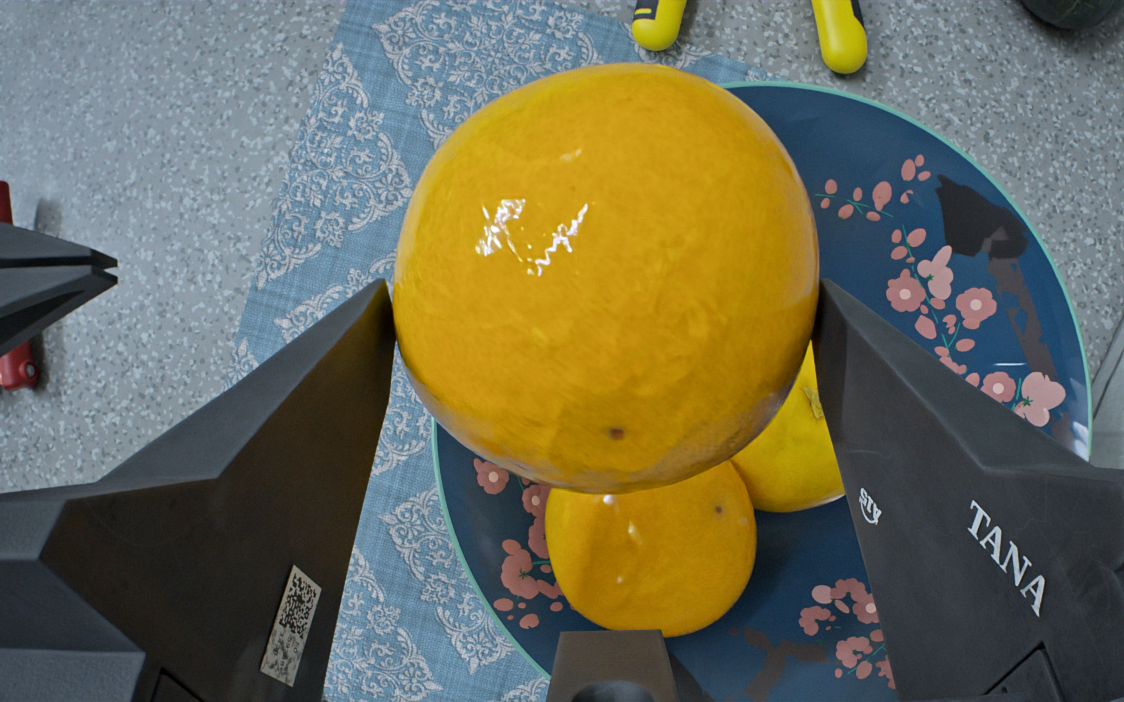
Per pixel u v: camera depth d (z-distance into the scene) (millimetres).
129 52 272
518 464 114
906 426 94
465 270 90
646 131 86
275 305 294
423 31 283
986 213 238
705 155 87
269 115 284
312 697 98
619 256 86
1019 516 73
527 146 87
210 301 293
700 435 108
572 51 289
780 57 299
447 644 322
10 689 57
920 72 304
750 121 95
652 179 85
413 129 289
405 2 280
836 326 111
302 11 278
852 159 239
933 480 90
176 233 287
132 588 59
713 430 108
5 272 94
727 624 286
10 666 58
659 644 62
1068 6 275
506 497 249
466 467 237
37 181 276
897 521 101
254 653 82
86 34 268
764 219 92
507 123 91
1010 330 254
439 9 282
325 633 101
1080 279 324
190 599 69
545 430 102
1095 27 306
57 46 267
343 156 288
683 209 86
